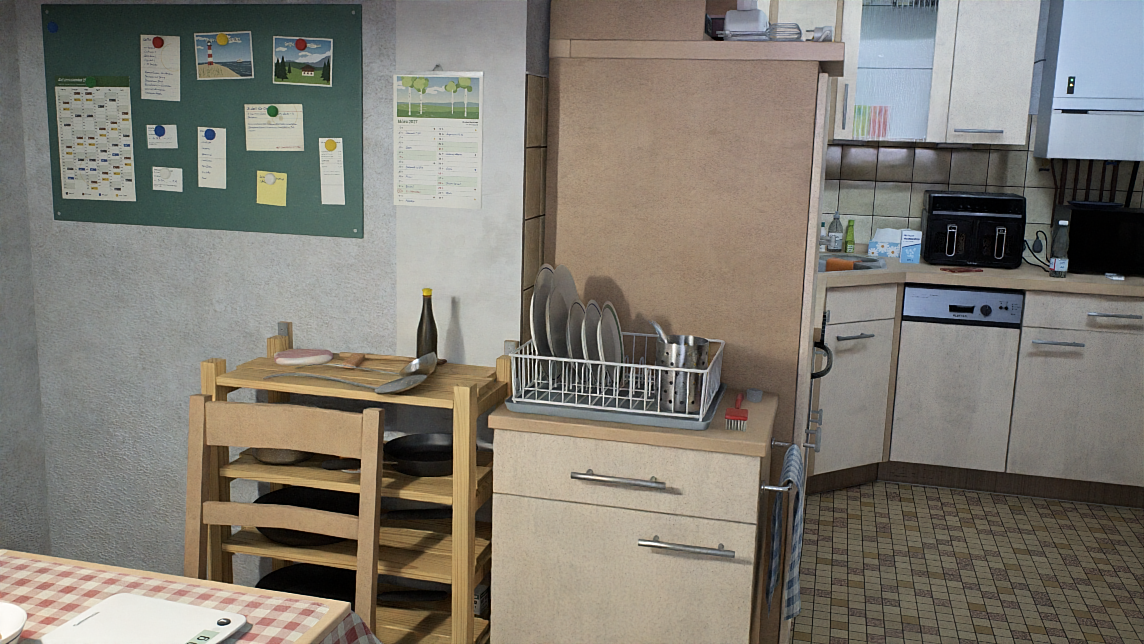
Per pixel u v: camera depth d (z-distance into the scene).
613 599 2.100
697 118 2.286
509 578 2.151
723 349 2.358
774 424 2.357
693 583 2.050
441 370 2.283
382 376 2.214
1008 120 4.206
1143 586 3.412
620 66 2.310
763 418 2.123
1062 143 4.191
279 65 2.356
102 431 2.662
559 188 2.392
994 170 4.578
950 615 3.165
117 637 1.343
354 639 1.496
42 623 1.411
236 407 2.080
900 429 4.257
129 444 2.648
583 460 2.066
